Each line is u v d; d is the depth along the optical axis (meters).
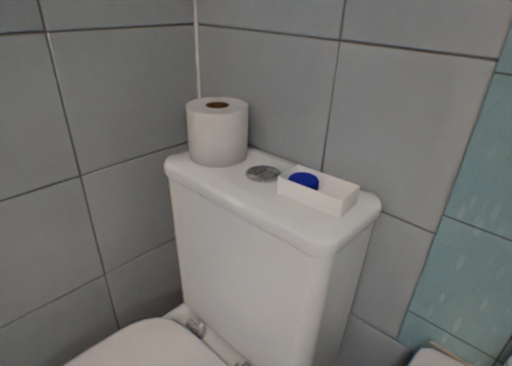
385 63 0.495
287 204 0.525
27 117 0.567
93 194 0.705
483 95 0.427
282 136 0.678
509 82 0.398
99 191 0.712
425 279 0.564
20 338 0.703
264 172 0.603
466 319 0.539
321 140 0.618
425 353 0.580
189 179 0.609
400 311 0.631
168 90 0.743
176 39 0.711
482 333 0.529
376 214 0.536
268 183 0.581
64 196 0.662
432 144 0.490
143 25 0.651
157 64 0.701
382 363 0.708
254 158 0.666
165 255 0.921
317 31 0.549
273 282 0.555
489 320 0.514
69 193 0.667
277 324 0.591
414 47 0.462
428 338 0.600
